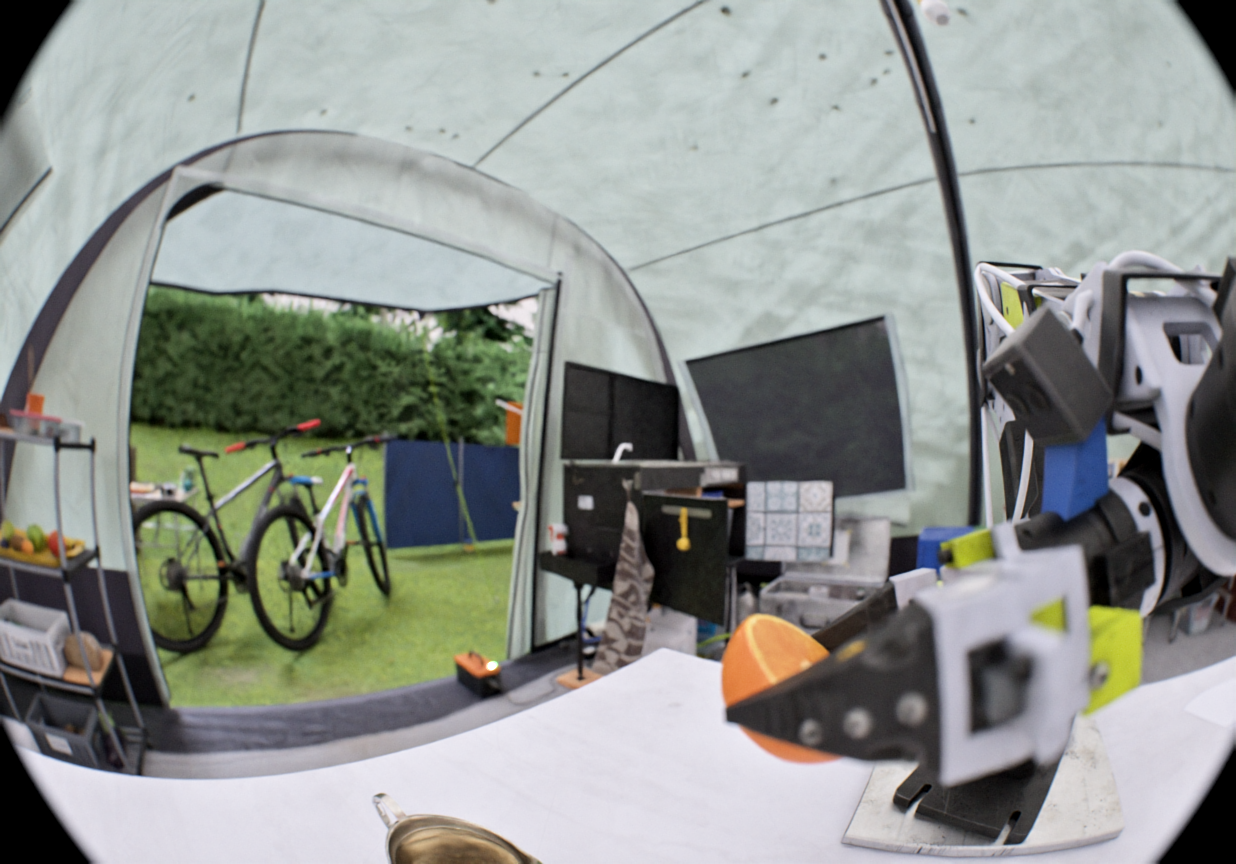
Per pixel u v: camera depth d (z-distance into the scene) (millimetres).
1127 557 59
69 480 497
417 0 697
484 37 921
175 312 4695
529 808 241
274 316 6311
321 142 1119
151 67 296
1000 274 206
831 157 1397
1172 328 58
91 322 558
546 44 987
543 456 2012
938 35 716
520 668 1786
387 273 1936
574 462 1726
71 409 512
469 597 2802
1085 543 77
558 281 2027
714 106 1267
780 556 1962
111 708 415
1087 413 81
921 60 781
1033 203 1133
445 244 1595
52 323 407
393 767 259
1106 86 428
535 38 959
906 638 68
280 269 1548
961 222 1361
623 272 2366
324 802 184
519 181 1756
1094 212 933
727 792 261
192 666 987
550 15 873
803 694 88
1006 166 1073
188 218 959
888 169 1364
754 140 1402
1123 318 72
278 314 6378
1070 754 134
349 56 809
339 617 2026
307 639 1575
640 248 2182
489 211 1723
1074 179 894
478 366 9593
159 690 650
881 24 770
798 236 1827
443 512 4316
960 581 88
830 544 1857
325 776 215
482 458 4732
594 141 1488
